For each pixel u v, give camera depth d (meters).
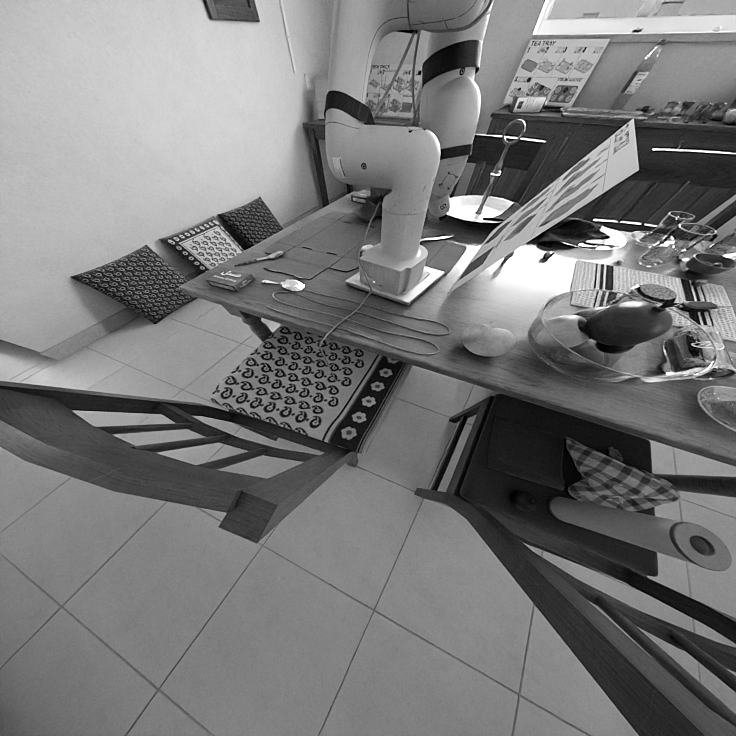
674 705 0.129
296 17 1.422
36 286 1.112
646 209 1.562
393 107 1.738
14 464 0.987
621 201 1.572
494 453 0.583
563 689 0.638
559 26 1.329
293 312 0.509
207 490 0.174
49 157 0.968
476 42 0.323
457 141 0.400
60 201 1.046
